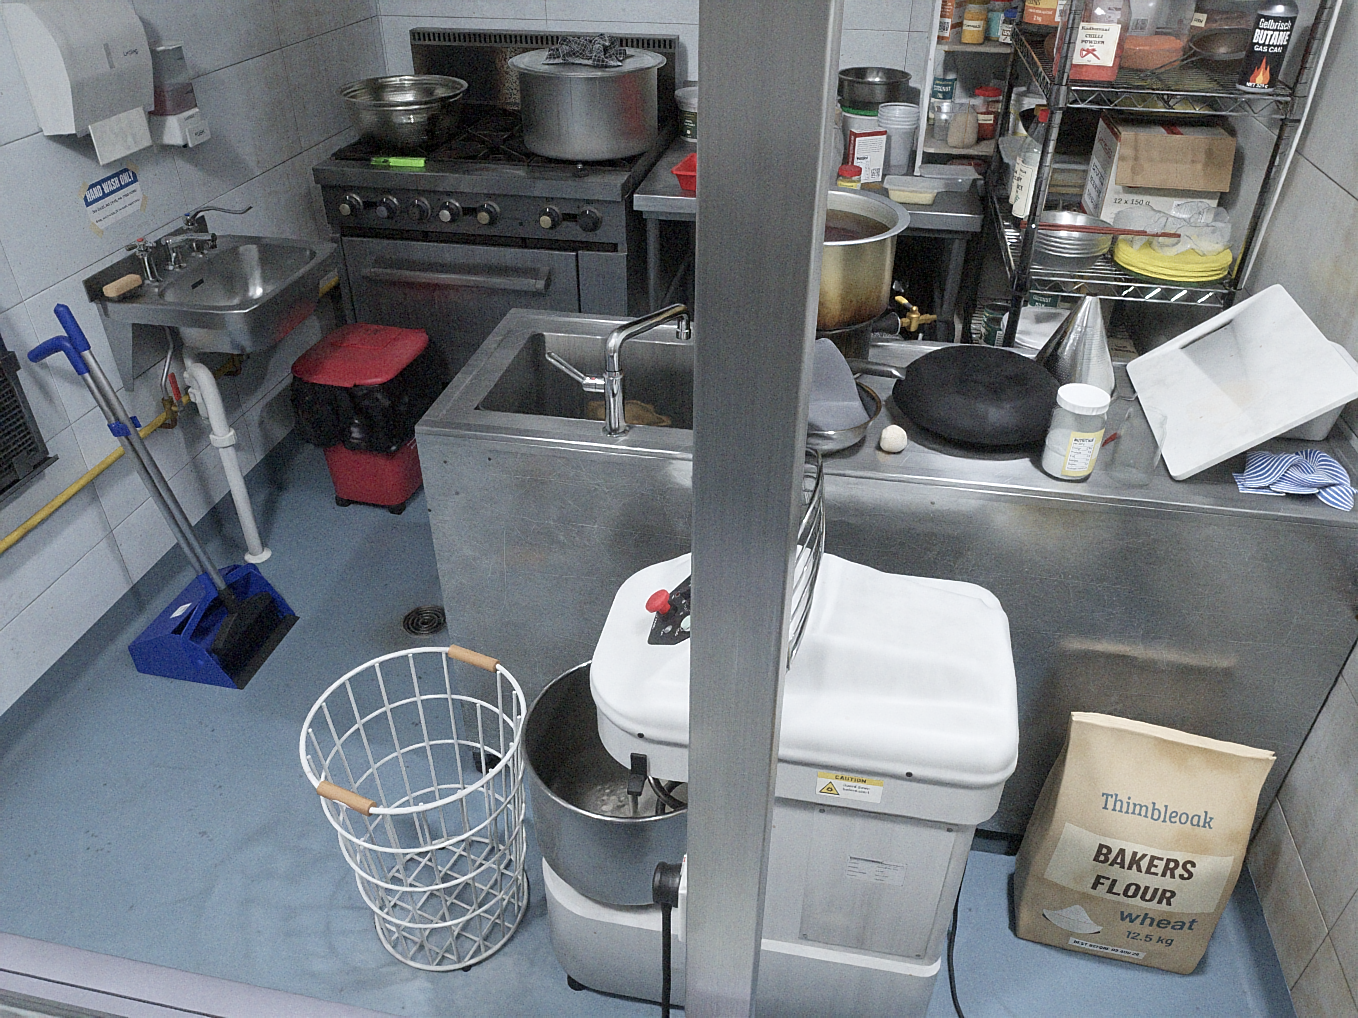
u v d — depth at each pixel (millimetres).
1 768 2130
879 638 1276
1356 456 1572
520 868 1748
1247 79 1857
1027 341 2224
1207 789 1574
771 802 804
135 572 2508
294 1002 977
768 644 633
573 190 2664
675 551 1685
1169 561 1514
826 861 1401
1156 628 1586
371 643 2474
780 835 1391
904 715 1249
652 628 1407
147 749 2184
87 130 2078
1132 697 1673
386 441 2733
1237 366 1610
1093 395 1473
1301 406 1440
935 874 1372
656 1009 1701
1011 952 1788
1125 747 1594
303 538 2843
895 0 3086
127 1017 943
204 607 2337
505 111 3293
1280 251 1971
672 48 3129
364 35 3337
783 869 1432
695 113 3098
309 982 1739
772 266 494
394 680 2366
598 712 1378
